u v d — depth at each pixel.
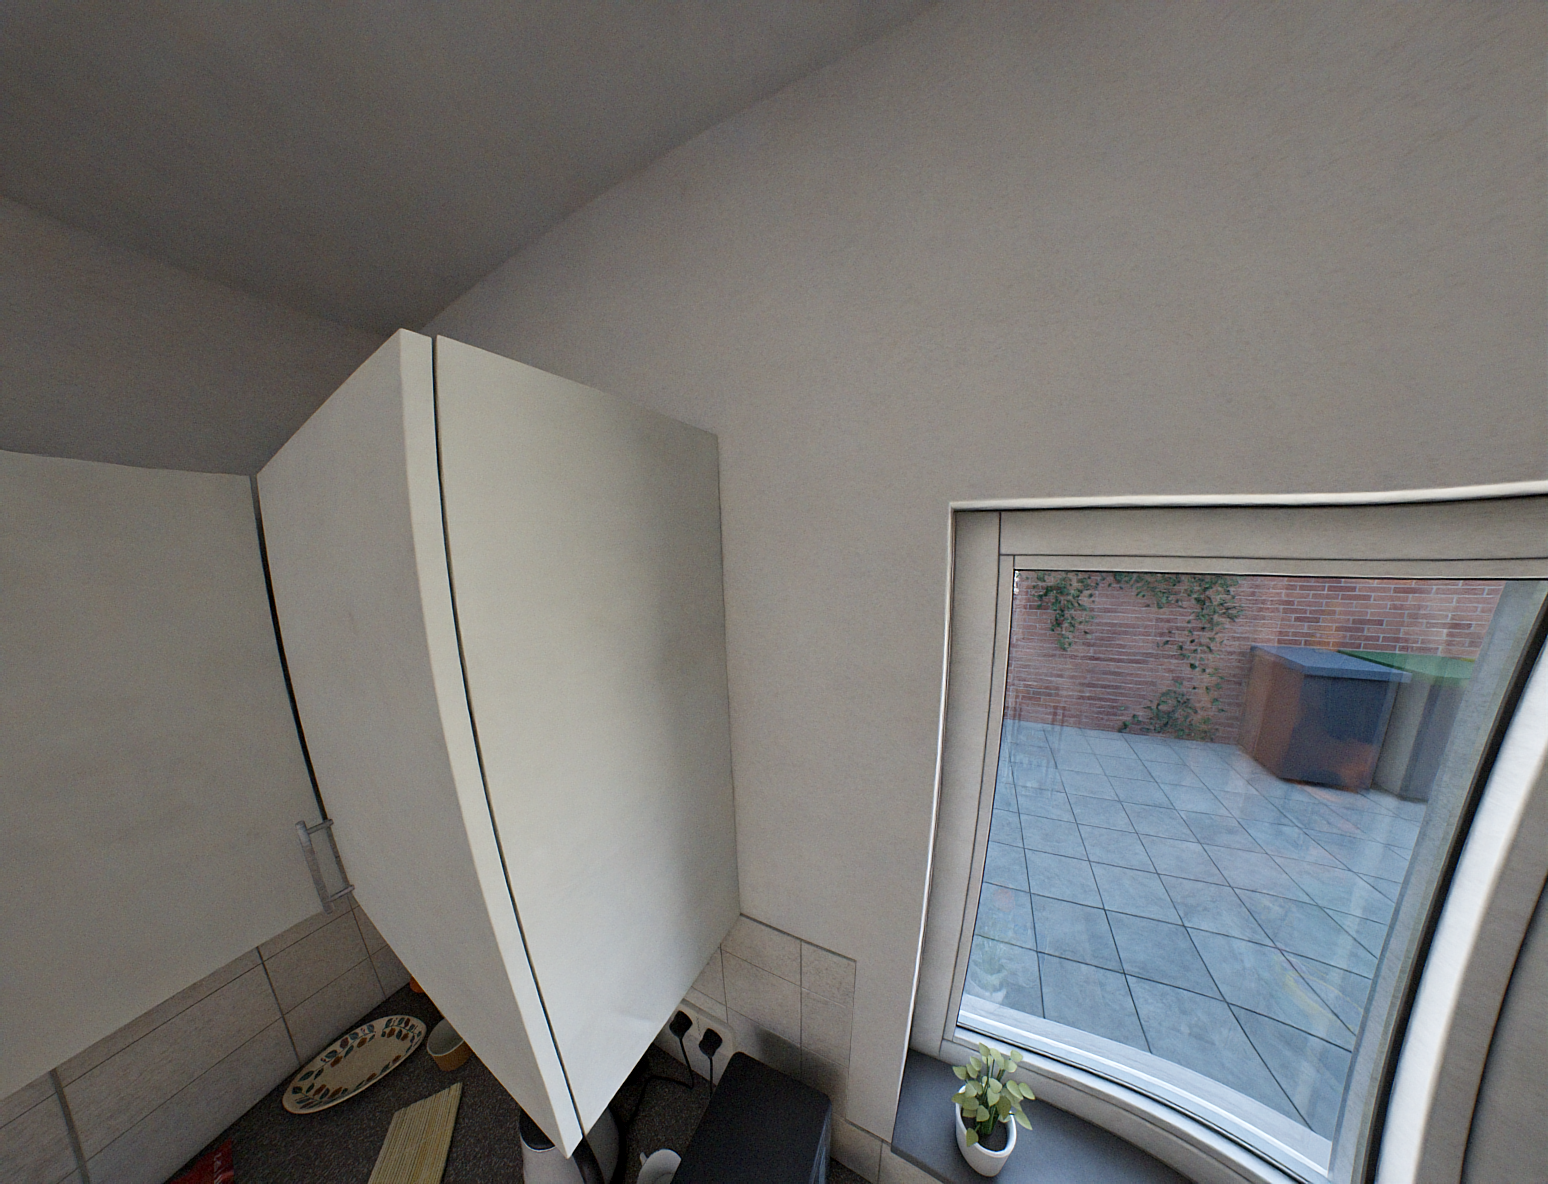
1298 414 0.248
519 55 0.331
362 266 0.588
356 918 0.787
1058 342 0.318
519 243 0.599
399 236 0.539
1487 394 0.211
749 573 0.496
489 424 0.247
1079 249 0.297
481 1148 0.594
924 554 0.399
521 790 0.278
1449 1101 0.346
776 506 0.466
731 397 0.472
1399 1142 0.372
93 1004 0.383
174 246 0.509
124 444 0.516
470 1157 0.583
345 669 0.331
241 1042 0.628
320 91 0.348
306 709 0.478
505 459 0.259
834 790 0.485
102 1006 0.387
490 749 0.258
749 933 0.584
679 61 0.349
